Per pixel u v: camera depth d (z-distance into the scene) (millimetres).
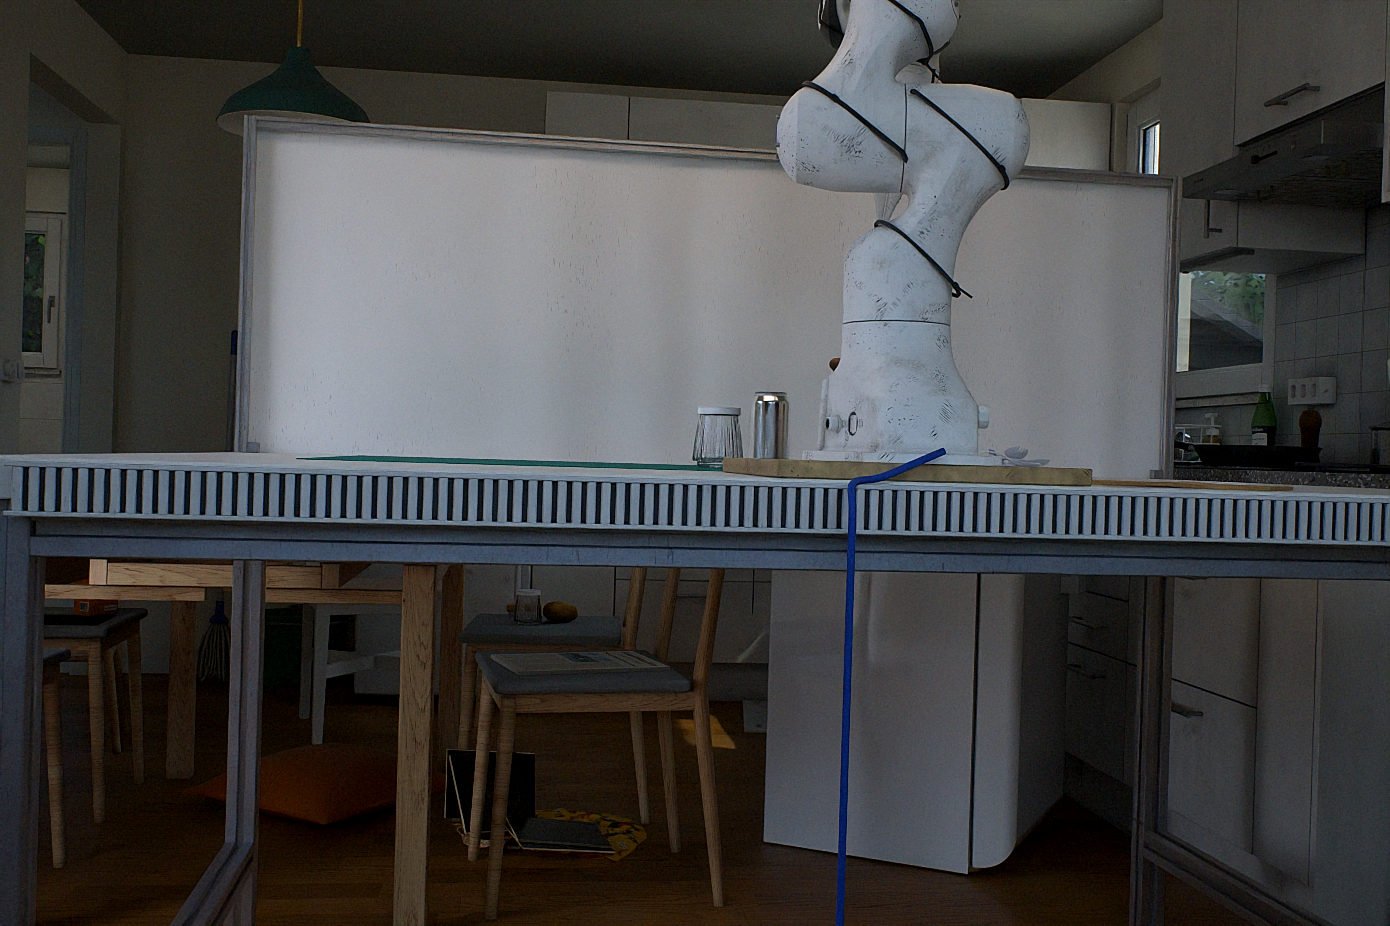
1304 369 3671
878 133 1376
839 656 3196
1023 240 2649
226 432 5370
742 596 5108
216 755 4022
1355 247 3413
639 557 1241
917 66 1978
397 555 1208
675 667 5144
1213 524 1282
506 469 1289
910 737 3121
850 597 1196
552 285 2512
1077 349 2670
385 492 1167
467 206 2489
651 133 5053
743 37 4933
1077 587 3370
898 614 3136
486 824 3234
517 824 3167
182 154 5411
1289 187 3194
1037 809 3223
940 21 1404
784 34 4884
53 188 7725
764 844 3269
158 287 5403
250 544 1189
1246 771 2780
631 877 2983
